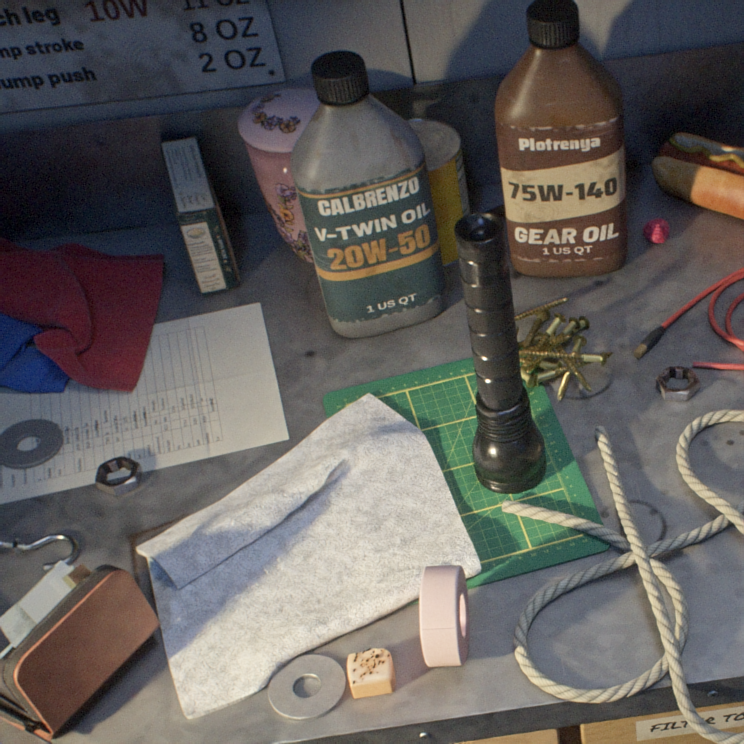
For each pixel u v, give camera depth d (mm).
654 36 1242
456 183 1201
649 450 1088
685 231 1262
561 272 1221
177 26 1174
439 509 1052
